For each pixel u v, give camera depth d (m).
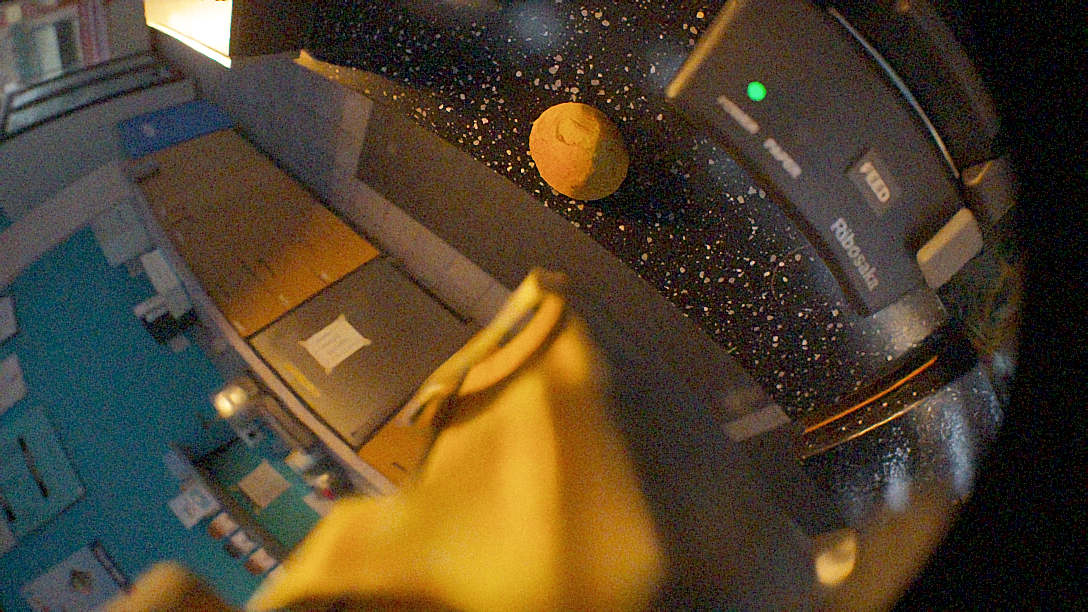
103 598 0.494
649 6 0.137
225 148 1.834
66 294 1.418
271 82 1.625
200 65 2.071
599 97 0.193
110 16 1.821
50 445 0.862
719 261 0.190
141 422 1.204
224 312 1.173
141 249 1.650
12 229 0.998
